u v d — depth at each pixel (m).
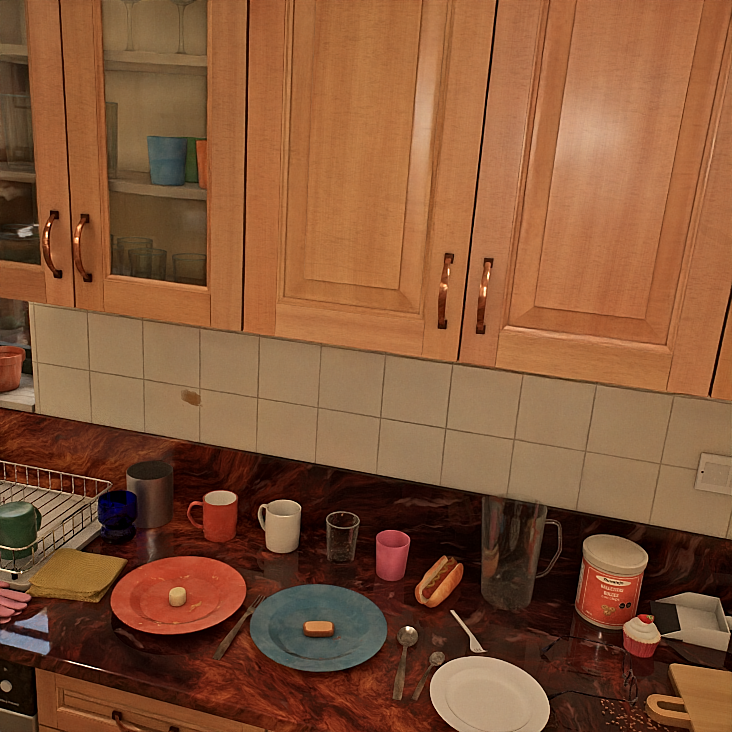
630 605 1.513
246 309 1.378
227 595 1.515
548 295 1.229
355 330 1.333
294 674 1.335
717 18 1.074
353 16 1.196
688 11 1.075
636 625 1.448
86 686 1.358
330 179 1.274
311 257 1.320
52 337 1.897
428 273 1.273
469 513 1.709
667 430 1.555
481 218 1.224
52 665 1.341
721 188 1.122
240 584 1.545
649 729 1.270
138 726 1.358
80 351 1.886
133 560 1.639
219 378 1.802
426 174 1.238
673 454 1.564
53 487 1.930
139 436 1.892
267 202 1.314
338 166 1.265
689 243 1.157
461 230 1.238
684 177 1.138
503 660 1.408
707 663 1.444
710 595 1.611
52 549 1.652
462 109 1.188
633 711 1.307
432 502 1.726
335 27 1.207
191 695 1.275
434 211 1.243
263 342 1.746
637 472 1.594
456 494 1.705
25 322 6.407
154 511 1.757
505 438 1.652
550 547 1.678
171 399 1.853
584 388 1.577
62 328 1.882
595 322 1.227
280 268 1.344
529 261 1.229
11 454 2.015
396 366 1.674
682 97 1.105
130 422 1.903
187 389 1.833
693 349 1.191
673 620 1.557
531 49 1.140
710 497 1.568
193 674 1.319
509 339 1.265
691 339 1.188
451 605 1.560
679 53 1.091
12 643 1.366
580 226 1.188
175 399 1.850
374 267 1.294
